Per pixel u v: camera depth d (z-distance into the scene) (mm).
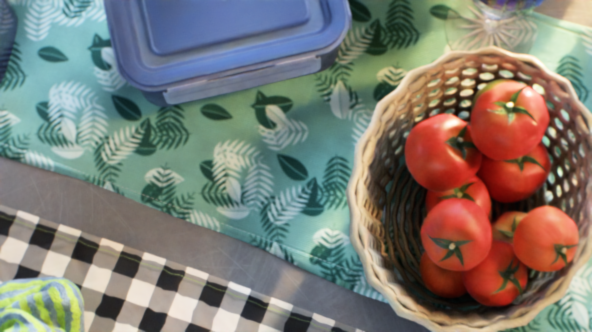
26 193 937
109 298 917
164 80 877
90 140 943
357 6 957
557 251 814
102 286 919
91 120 946
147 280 919
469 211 807
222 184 932
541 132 810
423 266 876
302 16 885
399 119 882
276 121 940
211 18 888
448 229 803
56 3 967
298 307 910
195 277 918
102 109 947
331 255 917
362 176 852
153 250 924
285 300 913
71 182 937
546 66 941
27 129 946
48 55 958
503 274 835
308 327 907
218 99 946
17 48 960
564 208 918
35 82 954
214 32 885
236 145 938
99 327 912
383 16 954
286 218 924
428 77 864
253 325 909
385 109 862
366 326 906
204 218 927
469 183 871
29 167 941
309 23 889
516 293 843
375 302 910
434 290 877
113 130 944
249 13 887
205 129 941
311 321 908
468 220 801
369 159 861
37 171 940
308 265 916
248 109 943
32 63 957
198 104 945
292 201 927
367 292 911
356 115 939
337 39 881
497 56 863
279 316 909
